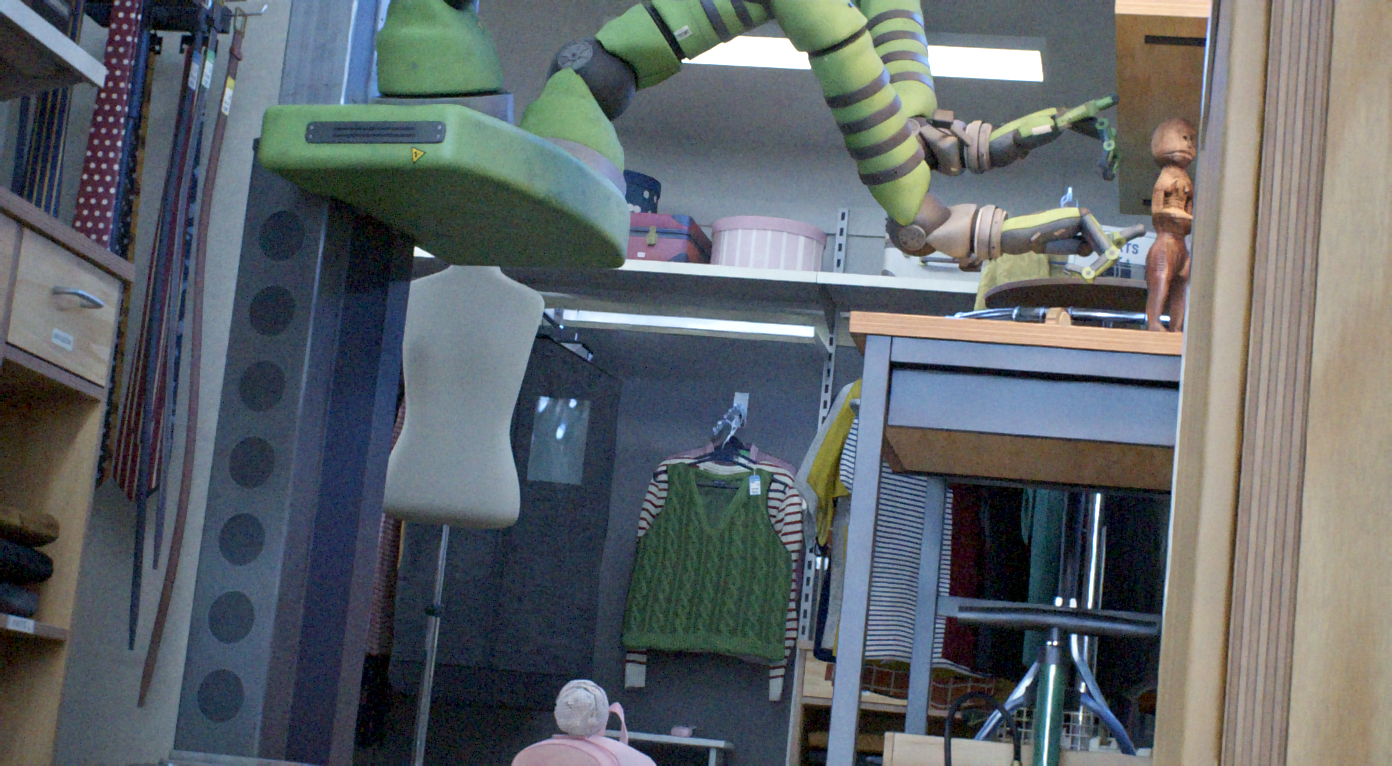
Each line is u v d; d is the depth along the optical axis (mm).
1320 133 789
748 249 7859
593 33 7386
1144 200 3930
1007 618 3348
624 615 7875
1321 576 765
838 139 8244
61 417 3832
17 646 3777
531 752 4153
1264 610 766
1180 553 1213
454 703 7374
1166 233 3143
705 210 8343
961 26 6984
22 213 3490
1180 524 1338
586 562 7376
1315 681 760
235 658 3194
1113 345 3003
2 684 3770
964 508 5073
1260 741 759
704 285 8058
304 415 3235
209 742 3184
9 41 3797
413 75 3099
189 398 4120
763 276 7763
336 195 3261
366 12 3358
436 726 8165
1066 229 3126
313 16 3355
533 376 7483
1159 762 1624
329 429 3293
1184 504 1191
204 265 4194
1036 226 3119
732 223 7900
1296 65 794
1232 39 801
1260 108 795
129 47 4005
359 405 3362
